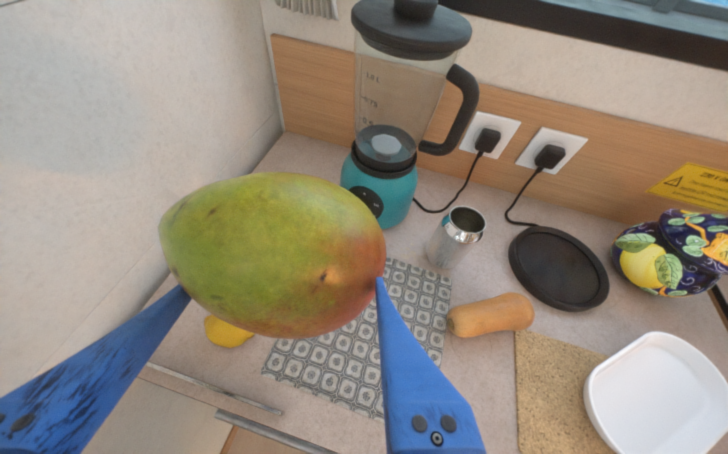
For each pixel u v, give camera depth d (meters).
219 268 0.098
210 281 0.100
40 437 0.072
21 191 0.239
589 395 0.347
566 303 0.435
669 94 0.402
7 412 0.076
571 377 0.385
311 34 0.479
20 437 0.071
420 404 0.079
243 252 0.097
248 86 0.498
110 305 0.357
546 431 0.344
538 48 0.404
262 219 0.101
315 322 0.123
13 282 0.252
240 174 0.556
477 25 0.403
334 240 0.116
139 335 0.103
